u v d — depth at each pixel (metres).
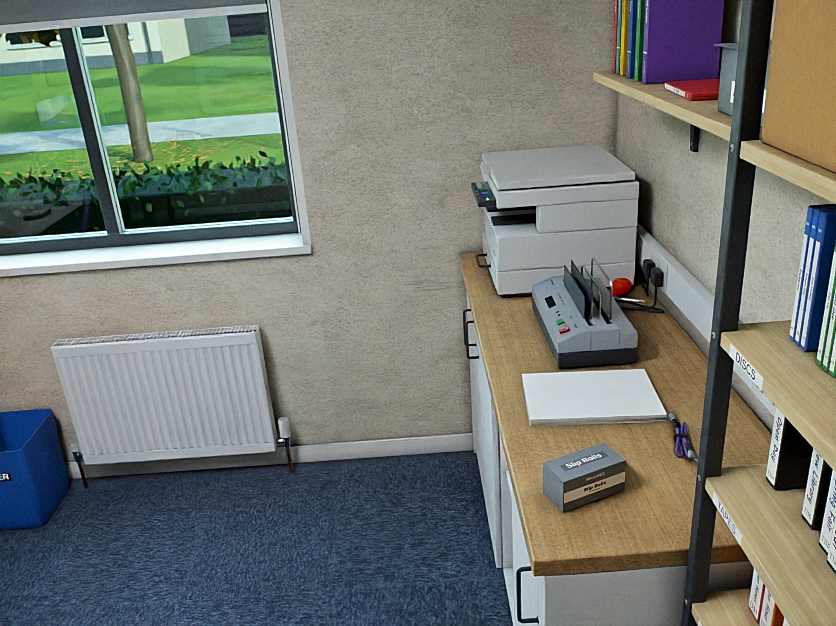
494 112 2.558
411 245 2.742
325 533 2.674
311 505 2.827
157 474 3.084
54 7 2.449
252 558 2.578
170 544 2.674
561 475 1.350
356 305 2.831
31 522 2.796
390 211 2.688
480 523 2.666
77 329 2.839
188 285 2.780
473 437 3.042
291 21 2.425
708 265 1.858
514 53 2.483
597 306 2.017
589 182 2.173
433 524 2.679
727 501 1.086
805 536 1.008
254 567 2.536
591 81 2.526
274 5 2.404
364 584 2.428
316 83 2.504
